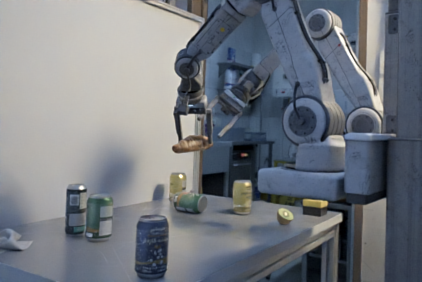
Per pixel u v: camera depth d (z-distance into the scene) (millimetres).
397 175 842
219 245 1135
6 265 928
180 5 2072
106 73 1554
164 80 1819
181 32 1911
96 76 1516
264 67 1415
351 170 815
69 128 1425
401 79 902
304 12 5881
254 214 1558
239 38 5958
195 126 1997
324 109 881
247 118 6161
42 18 1337
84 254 1017
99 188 1533
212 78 5406
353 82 1234
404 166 836
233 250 1093
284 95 5765
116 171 1600
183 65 1115
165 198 1831
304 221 1469
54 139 1378
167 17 1830
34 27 1315
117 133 1602
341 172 890
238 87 1398
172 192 1719
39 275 871
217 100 1371
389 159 852
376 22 1595
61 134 1399
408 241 826
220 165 4449
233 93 1389
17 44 1269
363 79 1219
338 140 912
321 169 869
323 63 934
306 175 852
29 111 1304
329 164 871
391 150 851
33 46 1312
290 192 868
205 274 909
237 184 1547
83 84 1470
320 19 1291
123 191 1630
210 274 910
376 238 1560
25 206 1297
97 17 1517
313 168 870
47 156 1357
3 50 1234
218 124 5168
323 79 910
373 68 1593
